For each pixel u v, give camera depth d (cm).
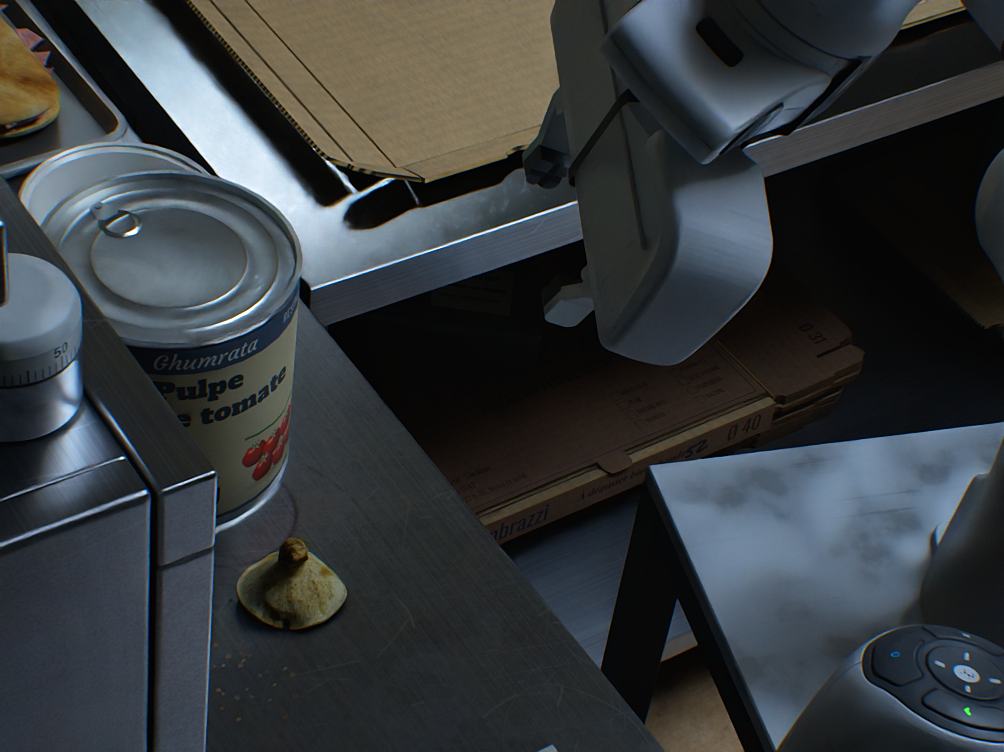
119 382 96.4
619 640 175.2
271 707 121.5
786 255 263.3
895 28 85.2
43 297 90.3
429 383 220.5
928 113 177.5
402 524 132.9
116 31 166.9
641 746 122.7
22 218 103.7
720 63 82.9
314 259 150.1
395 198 156.2
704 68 82.5
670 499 162.2
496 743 121.6
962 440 170.9
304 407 139.3
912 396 247.2
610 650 177.8
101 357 97.4
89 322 99.0
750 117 82.6
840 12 82.8
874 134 175.0
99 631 95.4
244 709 121.2
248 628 125.4
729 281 87.5
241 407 125.3
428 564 130.7
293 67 165.3
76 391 93.3
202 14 165.4
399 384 219.8
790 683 150.5
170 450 93.7
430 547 131.8
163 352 120.0
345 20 171.3
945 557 156.1
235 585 127.7
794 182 274.4
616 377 224.6
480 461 213.1
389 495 134.5
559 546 223.5
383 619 127.1
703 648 157.5
